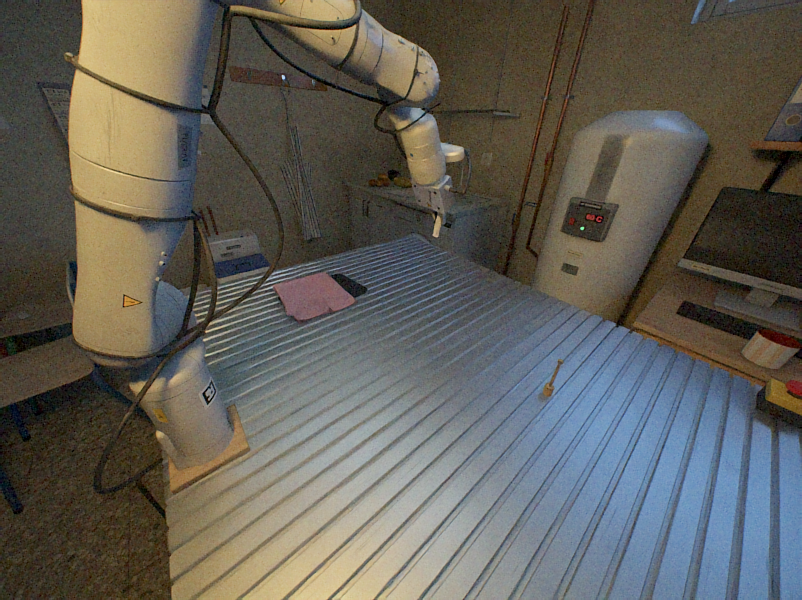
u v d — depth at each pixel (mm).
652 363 757
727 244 1096
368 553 401
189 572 387
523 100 1740
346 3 310
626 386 684
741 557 409
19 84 1293
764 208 1002
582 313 957
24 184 1412
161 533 1014
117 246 277
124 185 251
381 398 632
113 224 265
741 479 515
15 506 1037
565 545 416
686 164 1052
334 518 441
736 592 378
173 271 1962
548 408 624
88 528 1019
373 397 642
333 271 1177
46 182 1454
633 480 497
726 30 1096
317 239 2574
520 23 1631
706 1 1171
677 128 1011
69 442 1287
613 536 427
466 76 1983
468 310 952
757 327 963
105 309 307
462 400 634
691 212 1317
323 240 2618
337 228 2663
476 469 506
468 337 840
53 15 1279
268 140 2018
